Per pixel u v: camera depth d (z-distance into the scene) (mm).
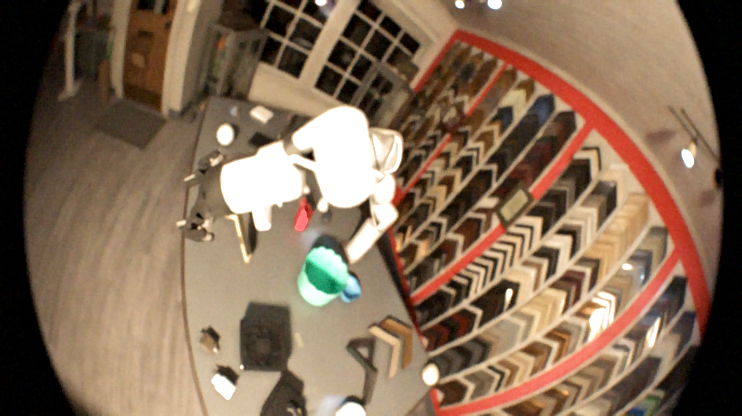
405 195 2571
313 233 989
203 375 348
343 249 1048
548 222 1116
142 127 1165
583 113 936
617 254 597
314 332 689
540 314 991
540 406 703
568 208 994
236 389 392
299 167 229
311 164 208
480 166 1768
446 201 2033
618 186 649
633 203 530
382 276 1097
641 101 332
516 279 1235
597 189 804
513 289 1231
